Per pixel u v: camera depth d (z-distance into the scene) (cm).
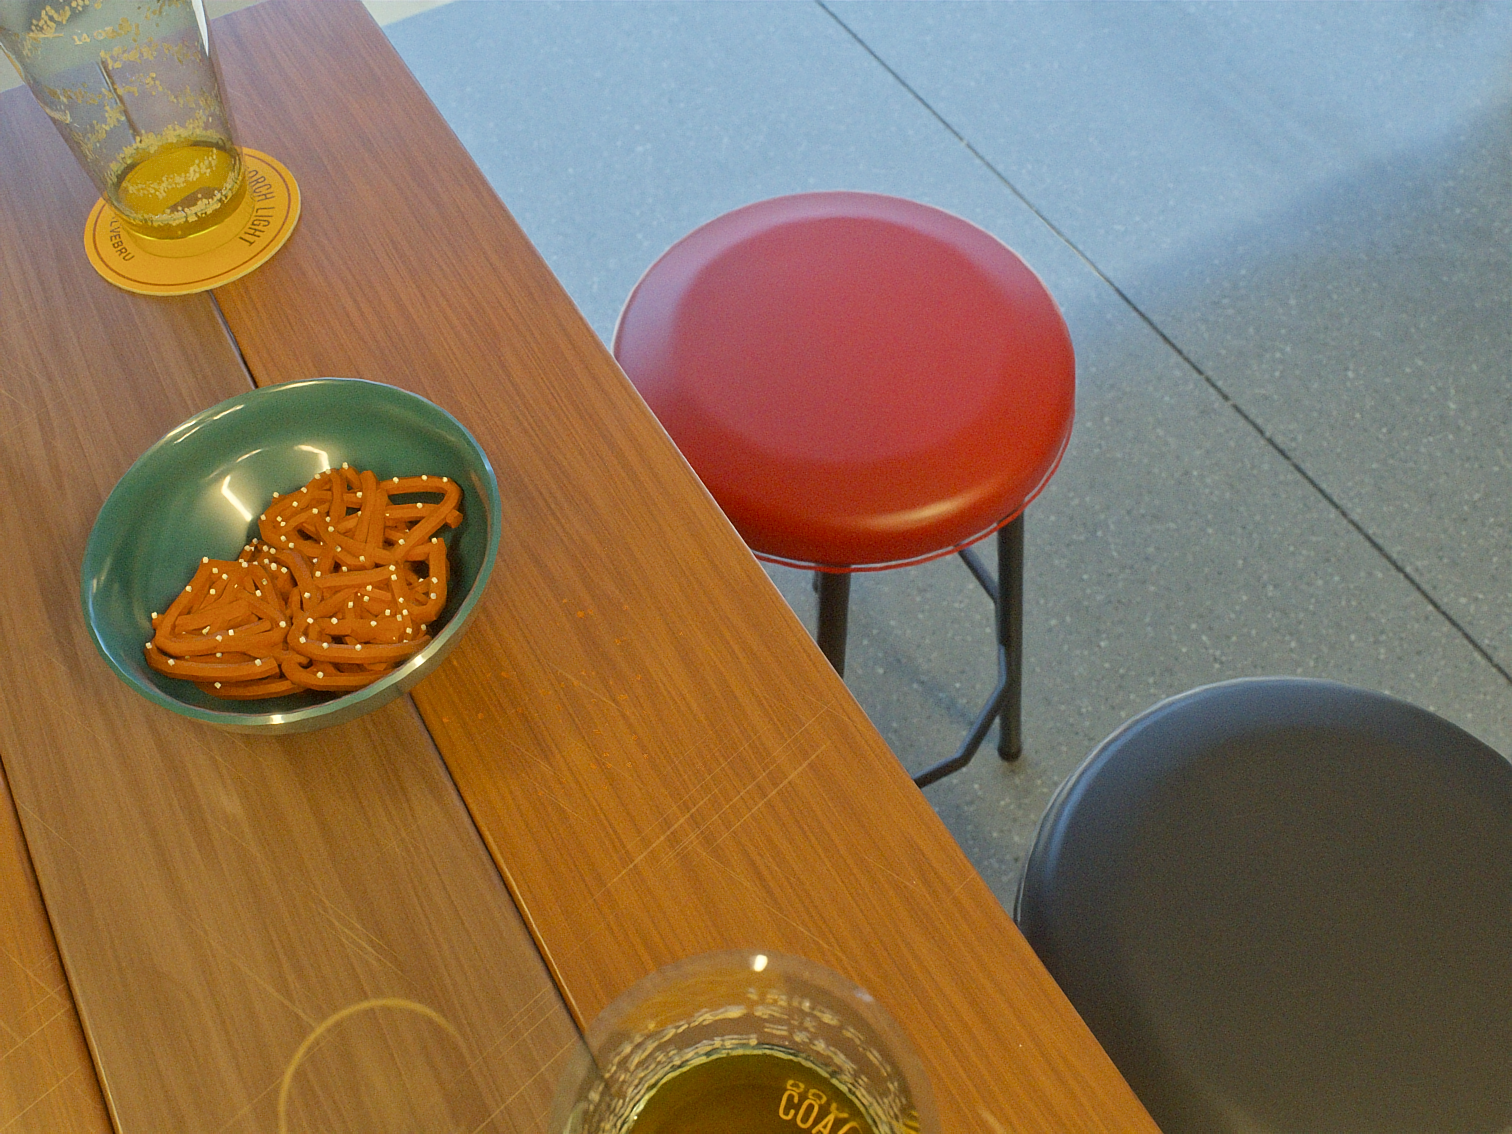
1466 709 151.4
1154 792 76.9
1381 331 183.2
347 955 44.1
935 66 216.2
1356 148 203.9
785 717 48.7
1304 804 76.4
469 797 47.2
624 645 50.4
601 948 44.1
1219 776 77.4
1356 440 172.9
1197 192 199.0
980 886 45.1
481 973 43.7
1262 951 71.8
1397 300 186.4
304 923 44.7
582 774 47.6
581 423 56.3
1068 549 164.4
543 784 47.4
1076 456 172.2
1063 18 222.7
